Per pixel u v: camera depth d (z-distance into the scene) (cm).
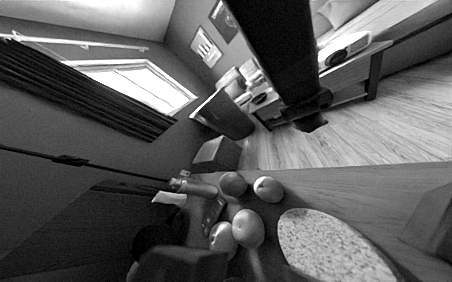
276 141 101.9
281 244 13.4
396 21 53.7
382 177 12.9
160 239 23.2
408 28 53.5
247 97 163.8
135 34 138.9
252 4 7.4
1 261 21.6
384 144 51.8
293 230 13.6
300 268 11.2
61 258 25.9
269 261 14.0
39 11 75.2
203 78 231.9
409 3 55.6
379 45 48.9
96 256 29.3
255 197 21.6
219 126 127.3
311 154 71.4
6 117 53.1
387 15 61.3
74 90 67.6
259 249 15.5
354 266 9.5
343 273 9.5
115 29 117.9
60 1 78.2
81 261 27.6
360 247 9.9
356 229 11.5
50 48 76.4
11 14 68.8
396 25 53.6
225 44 174.1
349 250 10.1
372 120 62.4
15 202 46.1
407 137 48.5
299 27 8.4
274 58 10.6
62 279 34.1
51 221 26.4
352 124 68.0
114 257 31.3
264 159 95.5
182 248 5.4
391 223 10.5
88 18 95.7
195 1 139.7
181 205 36.2
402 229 10.0
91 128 73.3
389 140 51.7
